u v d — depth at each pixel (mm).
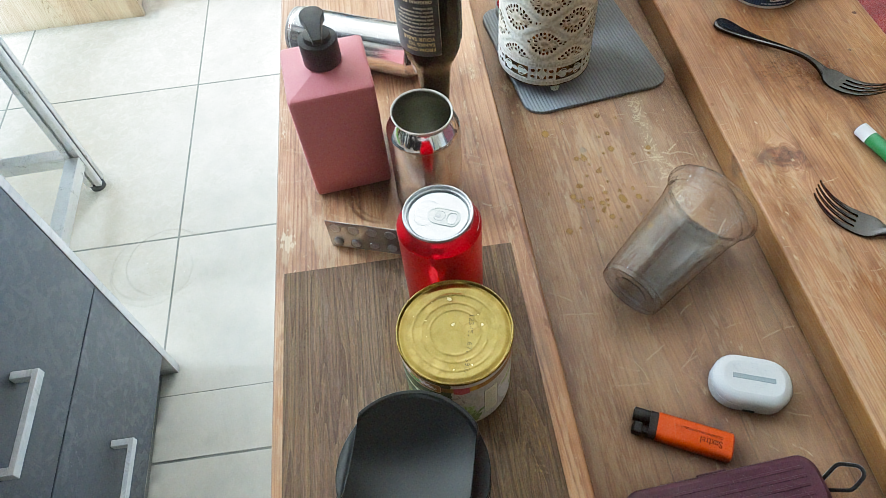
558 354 554
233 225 1725
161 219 1751
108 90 2061
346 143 615
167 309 1590
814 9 787
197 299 1601
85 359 1109
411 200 501
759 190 638
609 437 546
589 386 572
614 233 662
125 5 2231
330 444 520
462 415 415
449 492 399
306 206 660
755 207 637
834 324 554
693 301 613
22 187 1847
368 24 727
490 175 669
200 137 1919
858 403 520
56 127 1620
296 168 690
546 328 567
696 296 616
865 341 543
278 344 574
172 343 1536
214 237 1706
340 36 731
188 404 1447
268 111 1964
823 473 520
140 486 1239
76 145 1706
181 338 1542
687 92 754
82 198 1810
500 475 498
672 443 531
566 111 763
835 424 541
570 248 655
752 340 587
